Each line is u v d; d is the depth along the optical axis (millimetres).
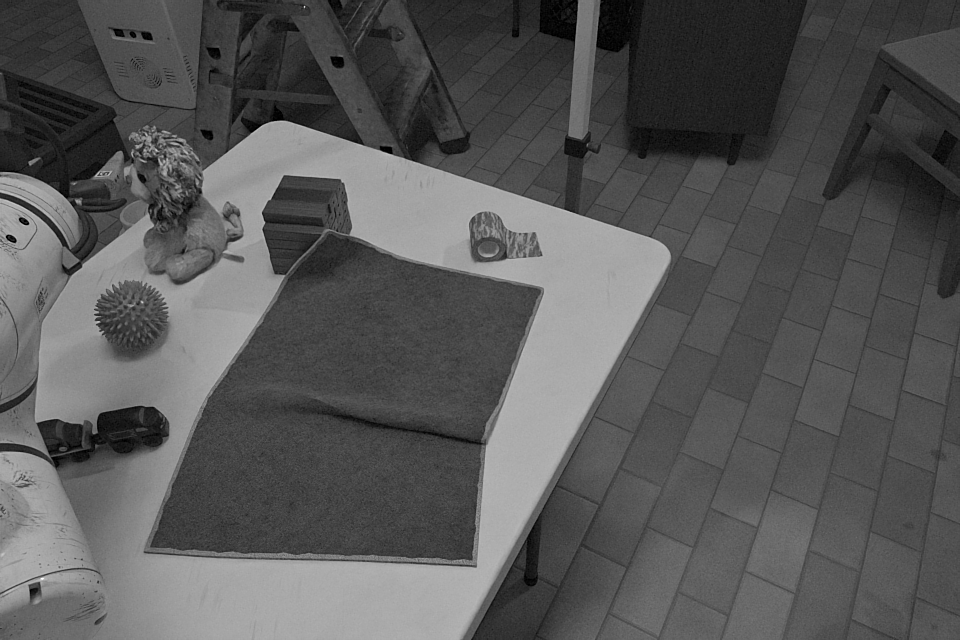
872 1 3058
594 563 1472
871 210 2172
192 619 669
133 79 2552
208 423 807
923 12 2988
